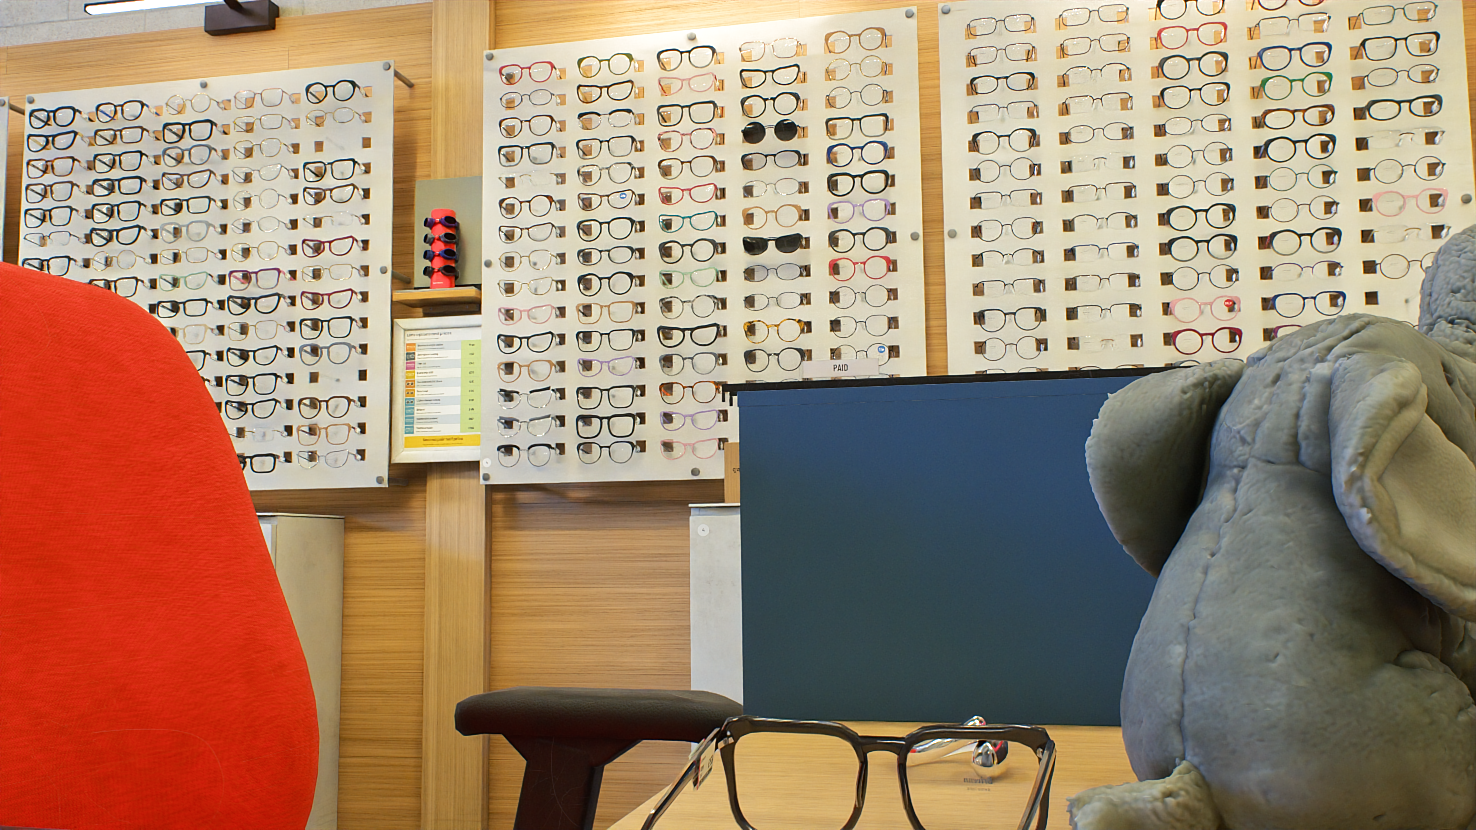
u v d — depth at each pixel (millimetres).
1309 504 499
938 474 877
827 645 883
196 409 1010
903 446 884
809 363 903
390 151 2929
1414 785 453
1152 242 2532
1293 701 460
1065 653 849
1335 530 492
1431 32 2403
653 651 2794
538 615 2861
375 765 2910
